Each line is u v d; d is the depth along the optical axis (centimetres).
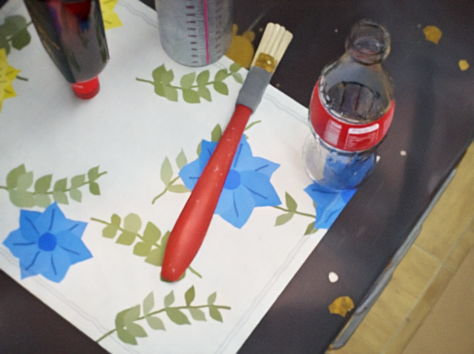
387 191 64.1
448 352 149.2
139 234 62.7
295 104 66.3
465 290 153.1
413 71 67.5
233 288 61.3
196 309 60.8
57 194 63.7
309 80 67.2
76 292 61.2
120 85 66.8
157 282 61.5
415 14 69.3
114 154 64.8
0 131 65.5
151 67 67.4
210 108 66.1
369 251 62.5
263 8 69.4
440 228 157.6
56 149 65.0
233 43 68.2
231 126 64.2
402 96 66.8
